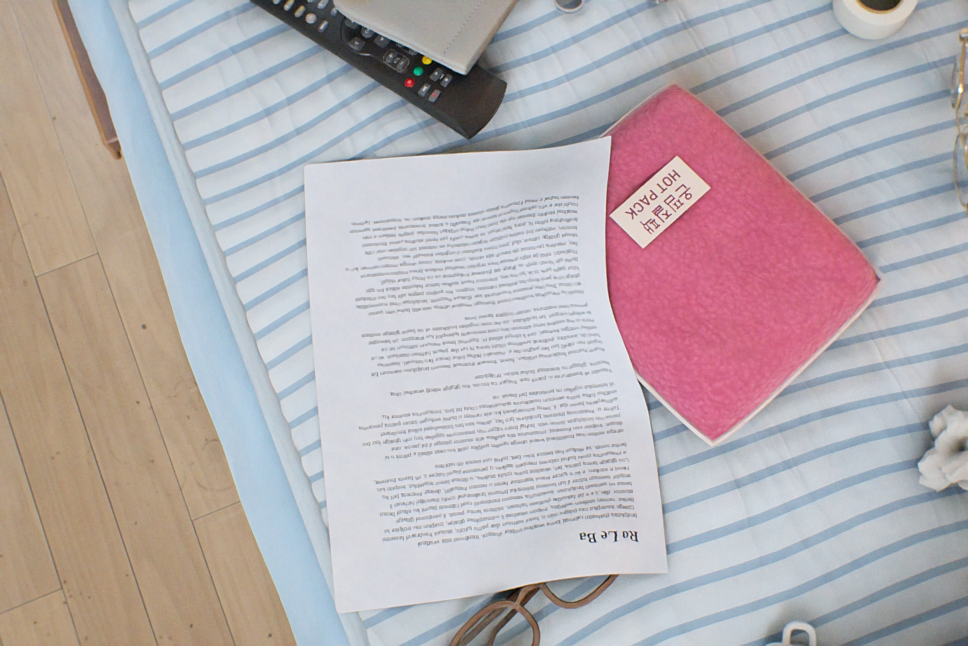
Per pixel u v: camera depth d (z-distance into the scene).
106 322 1.349
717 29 0.840
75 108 1.420
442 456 0.759
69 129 1.413
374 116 0.825
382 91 0.828
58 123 1.415
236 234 0.800
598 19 0.843
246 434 0.785
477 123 0.802
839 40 0.838
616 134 0.779
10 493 1.298
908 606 0.734
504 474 0.756
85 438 1.314
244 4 0.848
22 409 1.323
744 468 0.758
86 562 1.278
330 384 0.772
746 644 0.730
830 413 0.768
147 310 1.353
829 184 0.809
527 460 0.758
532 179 0.783
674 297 0.743
